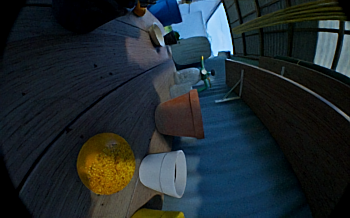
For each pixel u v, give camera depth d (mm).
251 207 88
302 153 75
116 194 61
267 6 469
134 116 144
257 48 1164
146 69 210
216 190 157
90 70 68
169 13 994
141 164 124
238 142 253
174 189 85
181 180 143
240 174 162
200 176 194
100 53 80
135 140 133
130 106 138
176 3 852
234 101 443
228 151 235
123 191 72
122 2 51
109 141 66
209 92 583
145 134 165
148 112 193
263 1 464
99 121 77
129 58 144
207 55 1370
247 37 1290
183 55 1405
